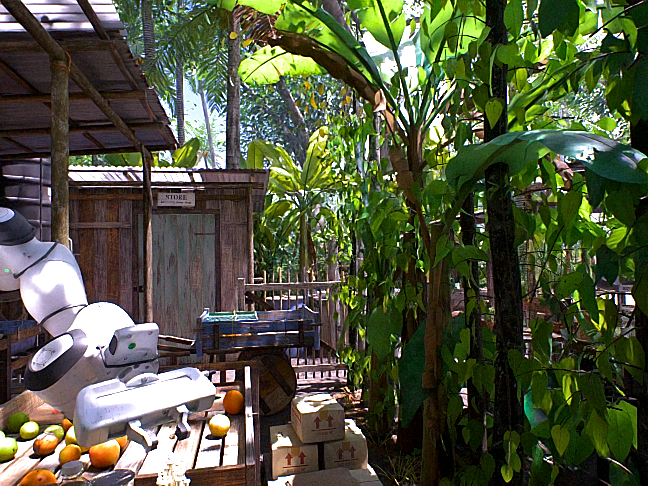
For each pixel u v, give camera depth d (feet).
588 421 4.575
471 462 7.780
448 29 6.897
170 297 18.764
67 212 7.522
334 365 15.657
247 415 4.204
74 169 17.671
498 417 6.279
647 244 3.405
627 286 27.597
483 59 6.224
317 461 8.210
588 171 4.191
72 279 2.924
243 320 12.351
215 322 12.199
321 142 27.266
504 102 6.187
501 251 6.363
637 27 3.834
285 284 15.533
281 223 31.797
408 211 9.327
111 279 18.375
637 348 3.915
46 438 4.003
